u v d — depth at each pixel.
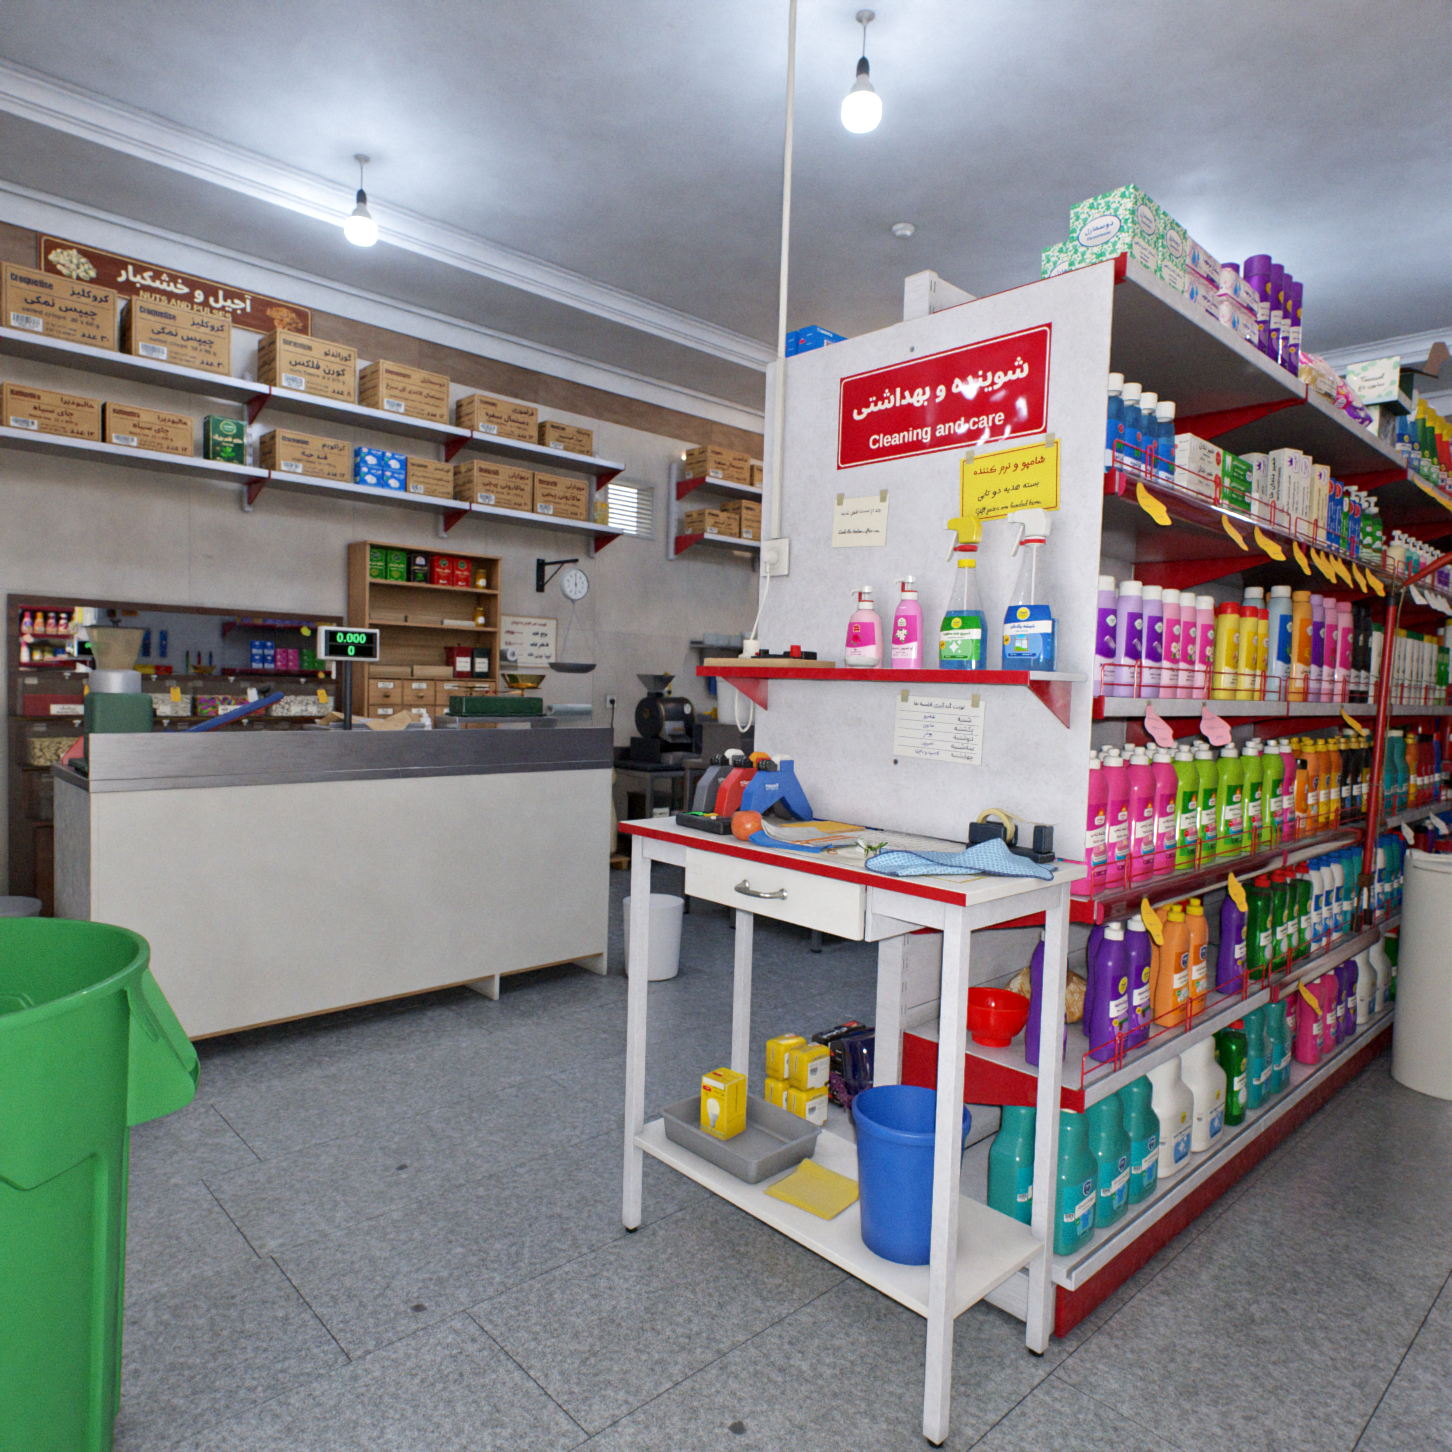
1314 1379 1.729
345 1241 2.056
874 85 3.569
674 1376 1.687
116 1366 1.521
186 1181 2.275
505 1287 1.918
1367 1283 2.019
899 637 1.946
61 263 4.374
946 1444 1.554
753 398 7.064
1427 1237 2.199
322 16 3.285
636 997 2.086
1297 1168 2.504
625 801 6.753
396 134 3.992
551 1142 2.520
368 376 5.157
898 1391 1.667
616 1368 1.702
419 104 3.776
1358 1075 3.140
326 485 4.885
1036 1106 1.837
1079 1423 1.608
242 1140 2.482
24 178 4.169
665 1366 1.711
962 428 1.910
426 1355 1.720
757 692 2.282
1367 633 2.976
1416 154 3.909
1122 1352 1.784
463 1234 2.095
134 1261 1.964
